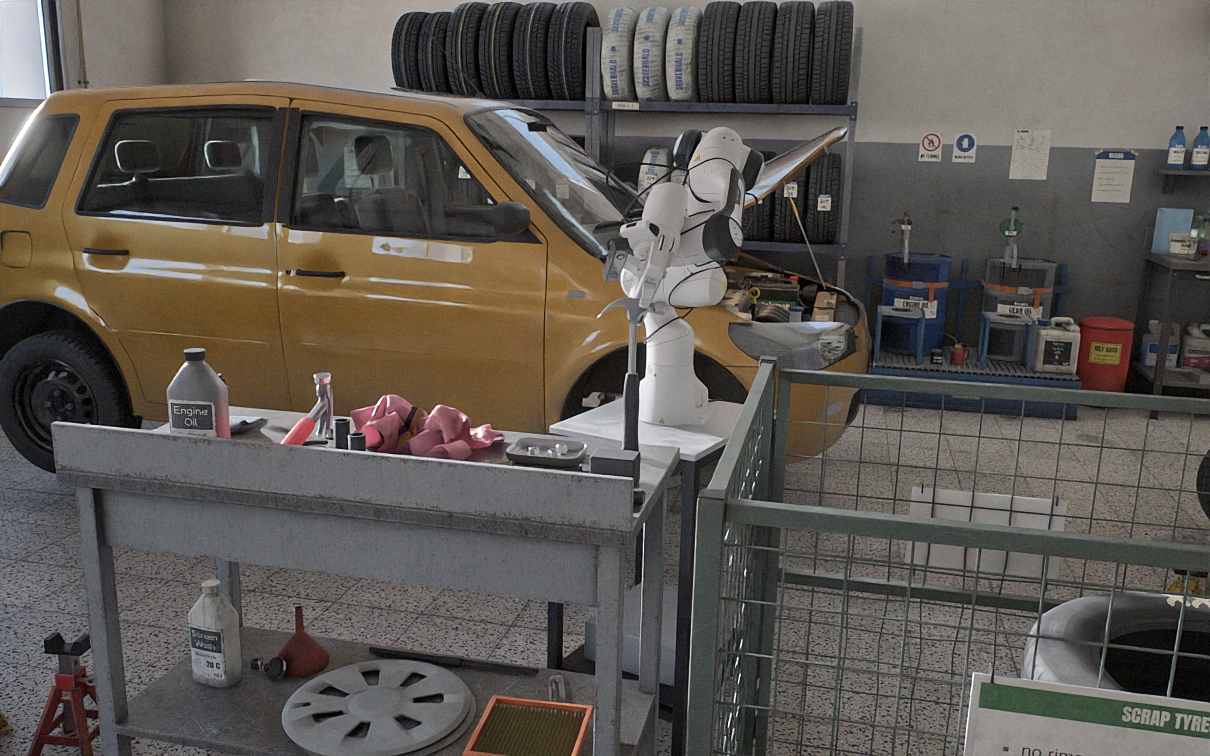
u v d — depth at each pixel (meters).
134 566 3.551
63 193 3.827
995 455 5.069
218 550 1.916
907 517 1.256
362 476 1.771
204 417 1.892
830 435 3.578
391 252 3.543
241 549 1.904
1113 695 1.225
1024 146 6.202
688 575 2.258
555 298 3.434
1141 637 1.826
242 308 3.695
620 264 2.036
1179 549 1.177
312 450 1.782
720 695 1.630
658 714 2.374
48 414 4.058
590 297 3.407
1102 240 6.221
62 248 3.838
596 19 6.348
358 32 6.992
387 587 3.436
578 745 1.947
